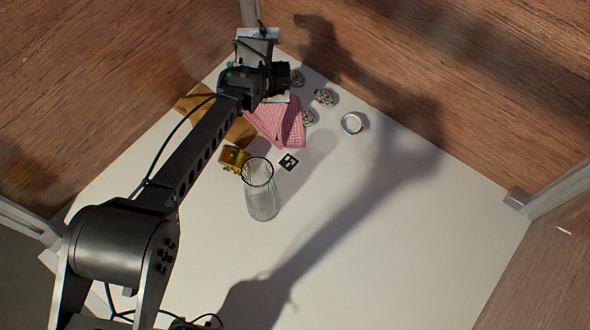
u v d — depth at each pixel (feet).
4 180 2.586
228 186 3.251
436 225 3.102
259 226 3.106
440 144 3.351
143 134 3.464
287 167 3.320
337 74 3.559
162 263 1.236
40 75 2.364
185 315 2.831
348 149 3.391
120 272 1.147
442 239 3.055
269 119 3.285
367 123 3.499
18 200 2.775
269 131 3.370
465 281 2.921
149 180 1.434
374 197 3.204
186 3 2.982
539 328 1.949
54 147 2.761
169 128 3.488
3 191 2.630
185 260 2.997
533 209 3.041
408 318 2.814
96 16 2.437
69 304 1.210
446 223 3.109
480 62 2.490
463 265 2.970
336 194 3.217
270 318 2.819
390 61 3.001
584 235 2.157
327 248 3.030
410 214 3.141
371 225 3.105
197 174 1.651
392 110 3.430
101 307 2.866
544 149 2.673
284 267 2.971
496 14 2.192
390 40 2.843
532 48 2.203
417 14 2.529
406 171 3.300
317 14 3.140
